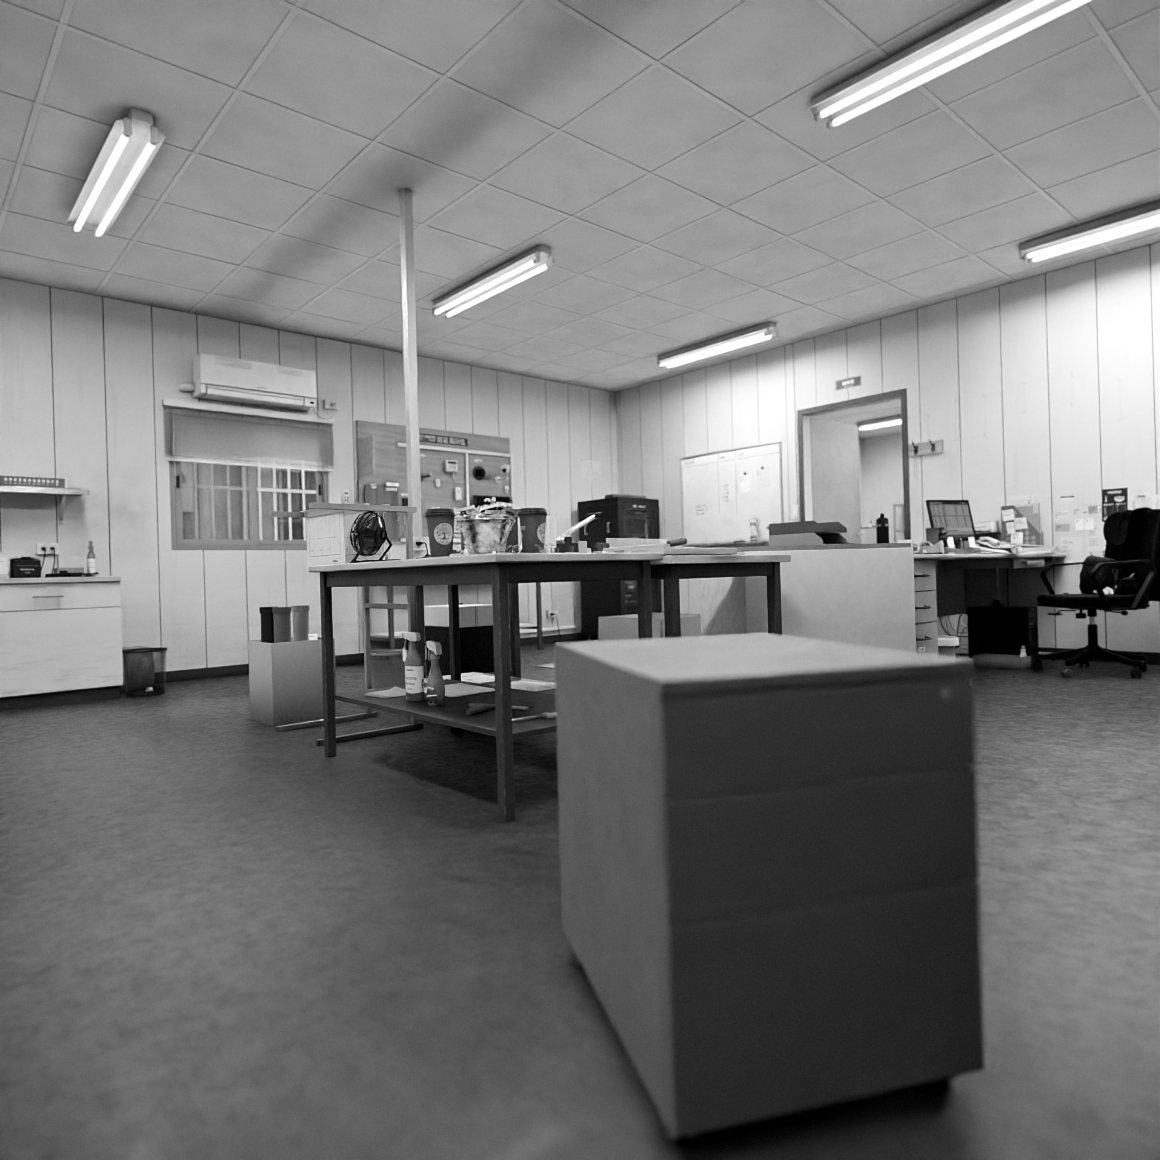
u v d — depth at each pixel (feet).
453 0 8.940
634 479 27.851
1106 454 17.113
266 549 20.042
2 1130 3.248
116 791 8.632
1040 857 5.924
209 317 19.211
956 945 3.213
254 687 12.878
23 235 14.529
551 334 21.388
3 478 15.662
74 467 17.272
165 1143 3.145
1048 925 4.812
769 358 23.526
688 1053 2.914
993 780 8.064
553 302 18.893
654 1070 3.088
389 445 22.288
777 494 23.373
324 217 14.157
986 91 10.952
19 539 16.586
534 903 5.354
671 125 11.563
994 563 16.159
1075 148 12.533
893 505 37.894
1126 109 11.488
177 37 9.412
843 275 17.688
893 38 9.785
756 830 2.990
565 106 11.019
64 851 6.698
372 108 10.937
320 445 20.886
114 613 15.870
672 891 2.903
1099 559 15.833
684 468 26.056
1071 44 10.008
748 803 2.983
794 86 10.713
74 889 5.841
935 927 3.188
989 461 18.922
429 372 23.319
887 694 3.139
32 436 16.772
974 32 9.303
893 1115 3.185
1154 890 5.275
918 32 9.700
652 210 14.253
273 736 11.496
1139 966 4.296
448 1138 3.127
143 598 18.130
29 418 16.743
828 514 23.765
